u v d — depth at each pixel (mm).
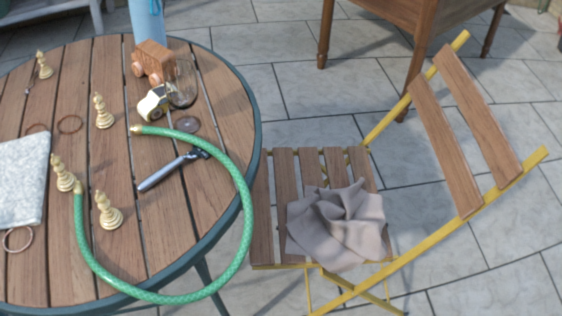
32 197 612
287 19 2480
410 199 1563
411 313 1238
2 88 844
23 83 853
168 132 723
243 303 1264
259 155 718
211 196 652
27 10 2065
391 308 1151
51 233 586
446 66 876
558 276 1293
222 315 1061
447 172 798
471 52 2369
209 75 865
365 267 1361
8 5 2025
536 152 614
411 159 1707
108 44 956
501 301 1246
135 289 523
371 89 2024
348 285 971
